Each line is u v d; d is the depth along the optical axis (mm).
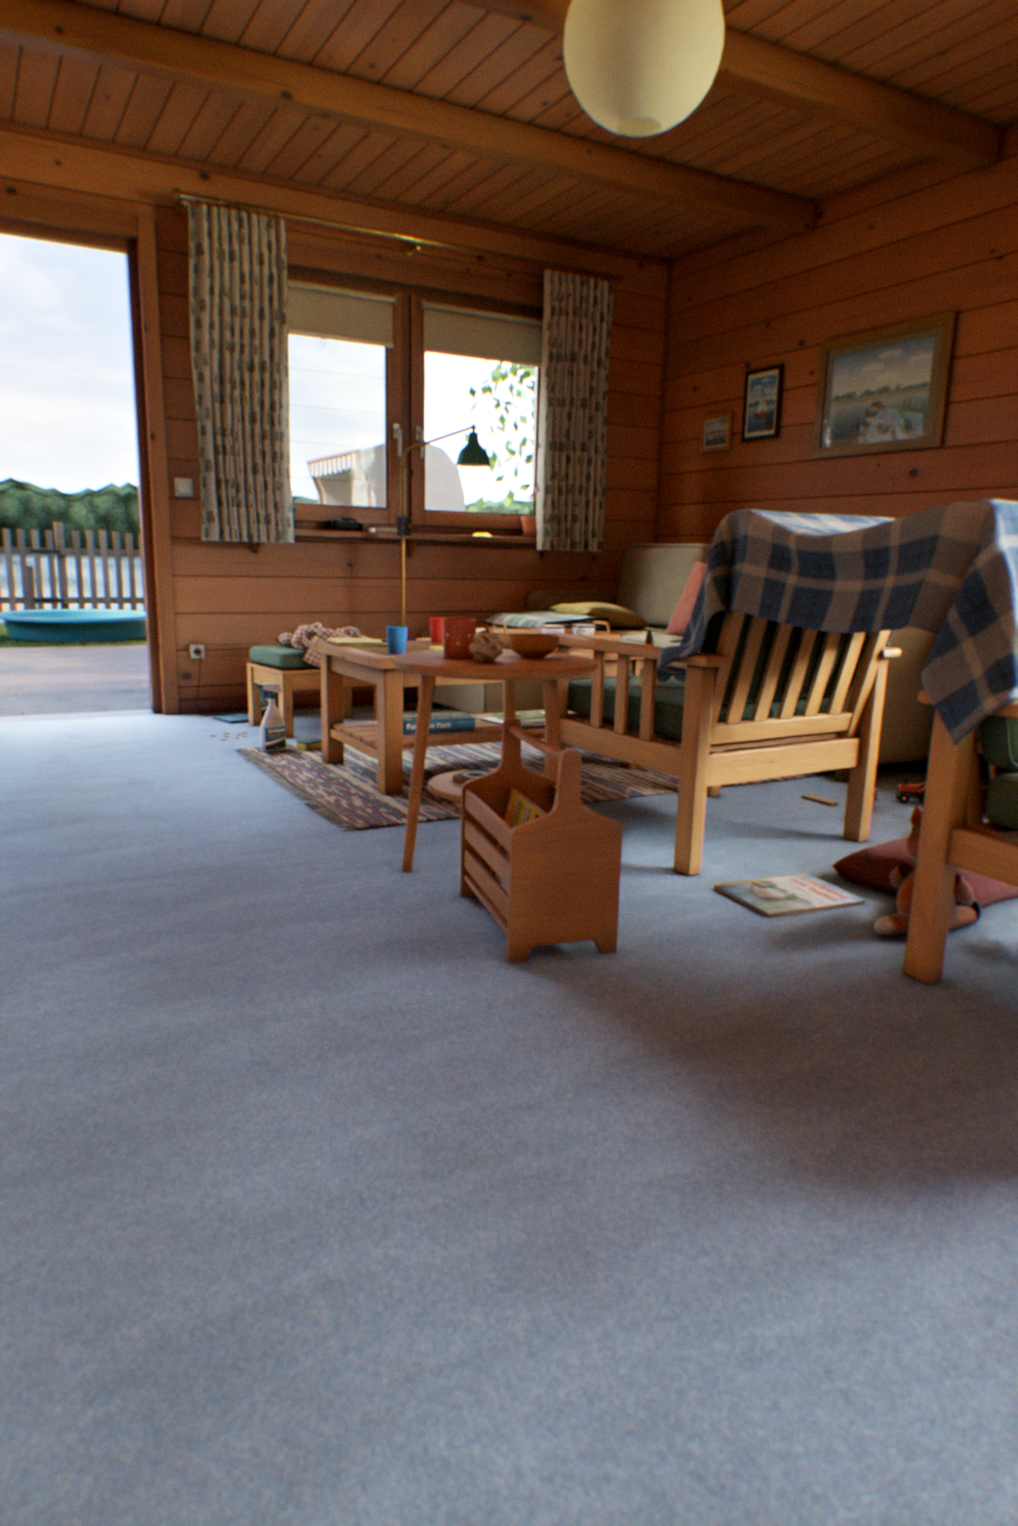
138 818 2861
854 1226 1173
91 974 1811
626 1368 959
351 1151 1295
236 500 4433
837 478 4568
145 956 1896
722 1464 859
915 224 4092
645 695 2555
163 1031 1604
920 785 3288
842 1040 1631
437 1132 1343
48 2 2995
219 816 2904
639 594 5284
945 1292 1070
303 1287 1054
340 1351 970
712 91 3498
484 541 5132
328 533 4724
